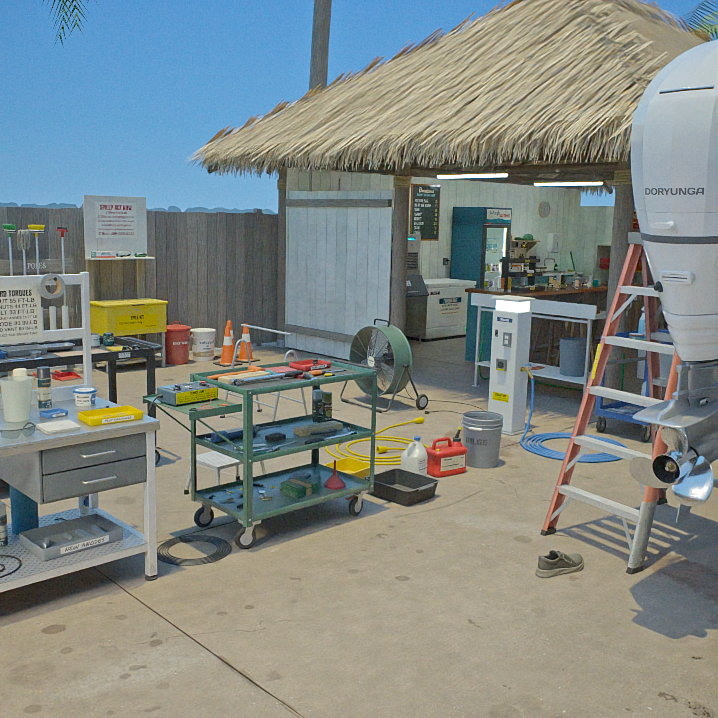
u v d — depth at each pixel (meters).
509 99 7.604
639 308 12.584
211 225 10.499
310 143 9.345
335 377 4.619
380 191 9.602
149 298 9.734
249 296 11.055
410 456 5.573
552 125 7.023
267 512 4.419
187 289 10.403
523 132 6.941
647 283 4.804
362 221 9.869
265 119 10.668
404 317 9.635
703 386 3.492
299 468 5.246
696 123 3.057
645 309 4.838
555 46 8.386
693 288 3.270
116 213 9.369
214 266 10.615
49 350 5.689
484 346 10.344
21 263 8.707
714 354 3.422
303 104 10.473
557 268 15.033
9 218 8.790
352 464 5.822
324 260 10.447
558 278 11.332
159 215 9.982
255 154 10.066
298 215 10.739
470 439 5.965
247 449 4.263
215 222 10.534
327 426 4.933
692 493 3.433
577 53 7.944
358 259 9.985
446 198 12.948
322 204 10.279
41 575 3.640
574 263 15.659
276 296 11.362
